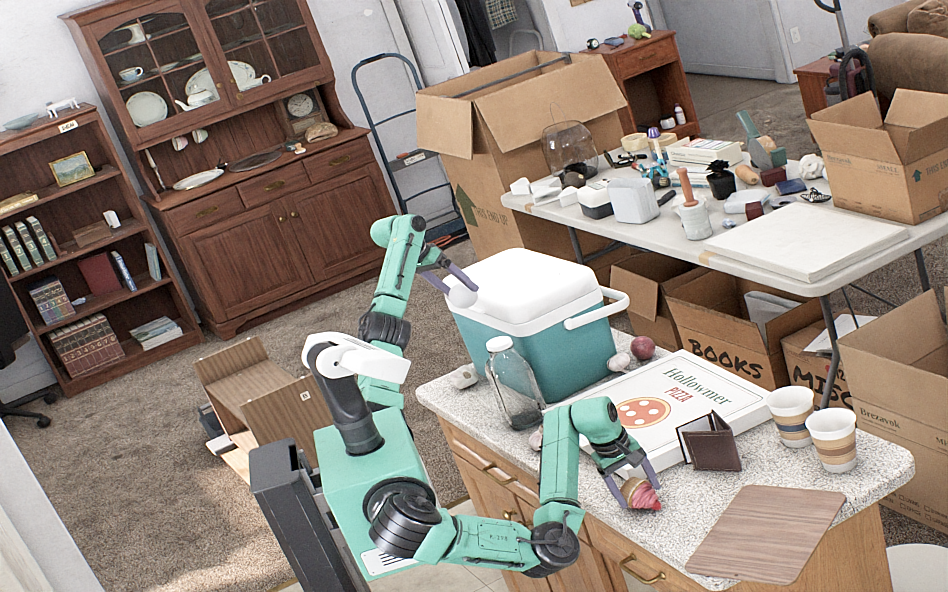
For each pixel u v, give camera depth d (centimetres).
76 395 608.6
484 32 708.6
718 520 217.5
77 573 361.8
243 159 638.3
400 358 194.3
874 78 588.0
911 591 247.6
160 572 422.9
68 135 600.9
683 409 251.6
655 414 252.8
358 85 664.1
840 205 382.7
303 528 201.5
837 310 472.9
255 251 616.1
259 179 606.7
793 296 437.0
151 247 607.8
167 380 594.3
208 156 635.1
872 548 221.8
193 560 425.2
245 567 412.0
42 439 565.9
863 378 325.6
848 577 221.0
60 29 587.4
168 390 581.9
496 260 296.6
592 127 510.7
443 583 372.3
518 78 548.2
